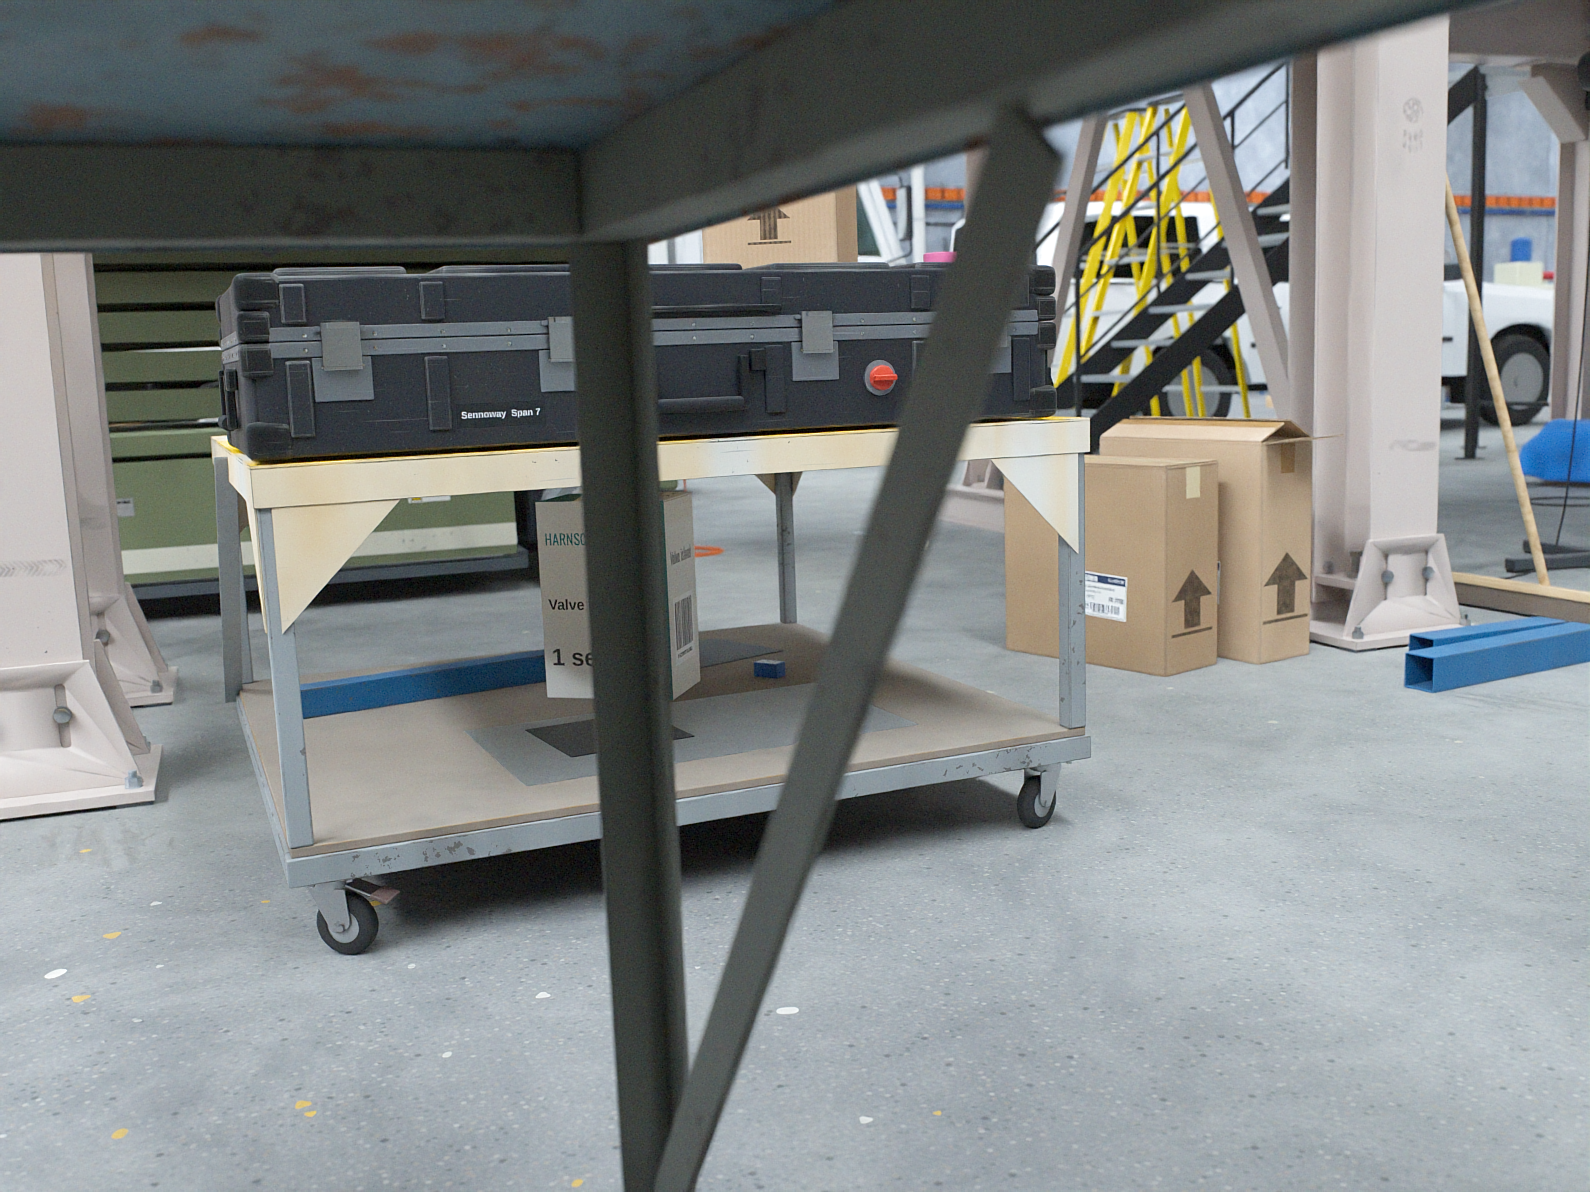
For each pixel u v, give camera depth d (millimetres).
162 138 752
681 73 641
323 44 556
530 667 2674
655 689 934
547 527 2513
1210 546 3310
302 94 653
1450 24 7185
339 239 811
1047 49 402
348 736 2334
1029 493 2133
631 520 930
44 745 2518
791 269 1984
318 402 1725
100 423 3262
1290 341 4592
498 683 2644
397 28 536
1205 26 350
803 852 672
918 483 534
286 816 1775
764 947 733
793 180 626
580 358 904
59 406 2643
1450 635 3222
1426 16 433
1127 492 3273
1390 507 3496
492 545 4805
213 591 4521
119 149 759
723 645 2970
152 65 579
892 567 560
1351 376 3634
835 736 626
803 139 558
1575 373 7810
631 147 758
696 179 672
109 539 3299
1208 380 10915
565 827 1913
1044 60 404
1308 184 4539
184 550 4475
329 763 2174
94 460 3267
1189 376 10859
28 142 744
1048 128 625
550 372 1828
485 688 2631
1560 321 7809
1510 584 3835
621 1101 978
